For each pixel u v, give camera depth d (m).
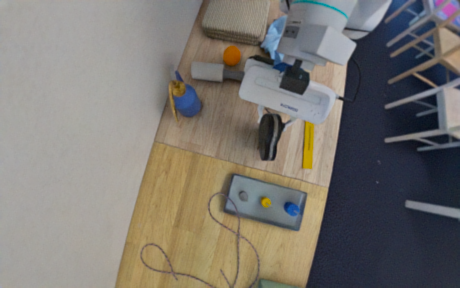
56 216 0.211
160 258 0.416
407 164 1.191
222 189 0.434
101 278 0.344
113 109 0.277
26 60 0.133
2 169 0.135
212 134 0.450
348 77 1.272
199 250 0.418
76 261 0.262
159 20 0.326
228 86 0.465
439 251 1.108
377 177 1.182
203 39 0.483
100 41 0.212
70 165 0.219
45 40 0.144
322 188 0.433
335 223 1.149
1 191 0.137
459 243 1.109
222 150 0.445
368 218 1.149
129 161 0.364
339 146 1.210
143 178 0.438
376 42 1.312
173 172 0.440
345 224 1.147
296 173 0.438
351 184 1.178
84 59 0.198
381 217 1.149
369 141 1.213
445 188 1.165
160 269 0.412
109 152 0.294
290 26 0.212
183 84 0.349
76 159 0.227
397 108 1.242
